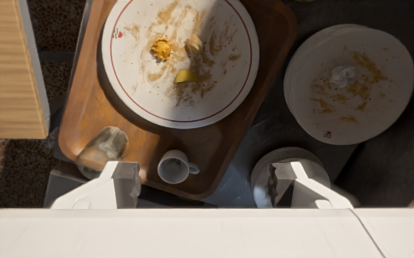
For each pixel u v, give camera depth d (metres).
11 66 0.618
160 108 0.592
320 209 0.113
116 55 0.546
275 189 0.147
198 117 0.599
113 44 0.537
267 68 0.575
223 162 0.647
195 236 0.098
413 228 0.104
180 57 0.563
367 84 0.553
